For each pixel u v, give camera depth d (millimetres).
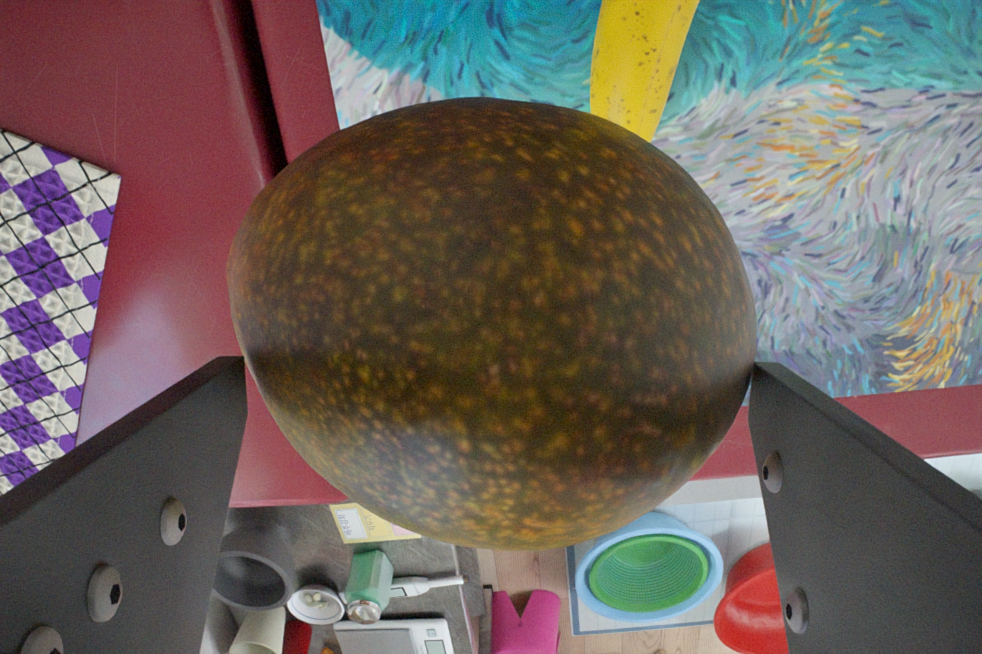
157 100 300
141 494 83
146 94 299
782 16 276
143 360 374
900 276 337
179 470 94
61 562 66
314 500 427
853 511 82
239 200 325
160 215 329
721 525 1816
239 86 301
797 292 343
